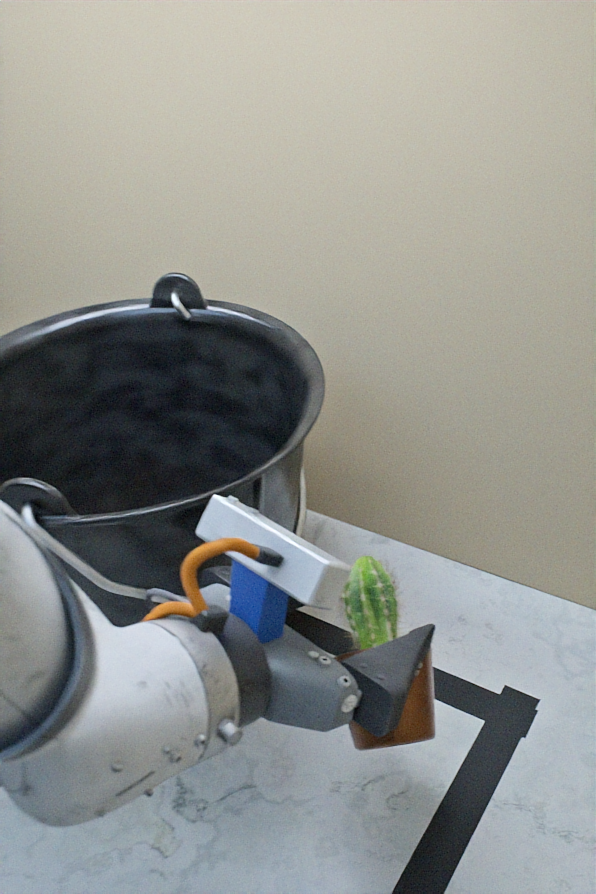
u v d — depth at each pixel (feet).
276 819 2.128
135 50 2.425
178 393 2.642
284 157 2.351
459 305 2.306
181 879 2.020
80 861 2.070
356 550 2.894
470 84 1.982
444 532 2.780
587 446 2.327
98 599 1.966
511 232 2.119
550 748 2.244
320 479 2.958
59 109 2.694
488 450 2.511
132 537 1.826
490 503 2.613
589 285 2.085
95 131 2.663
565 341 2.197
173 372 2.612
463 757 2.237
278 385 2.398
